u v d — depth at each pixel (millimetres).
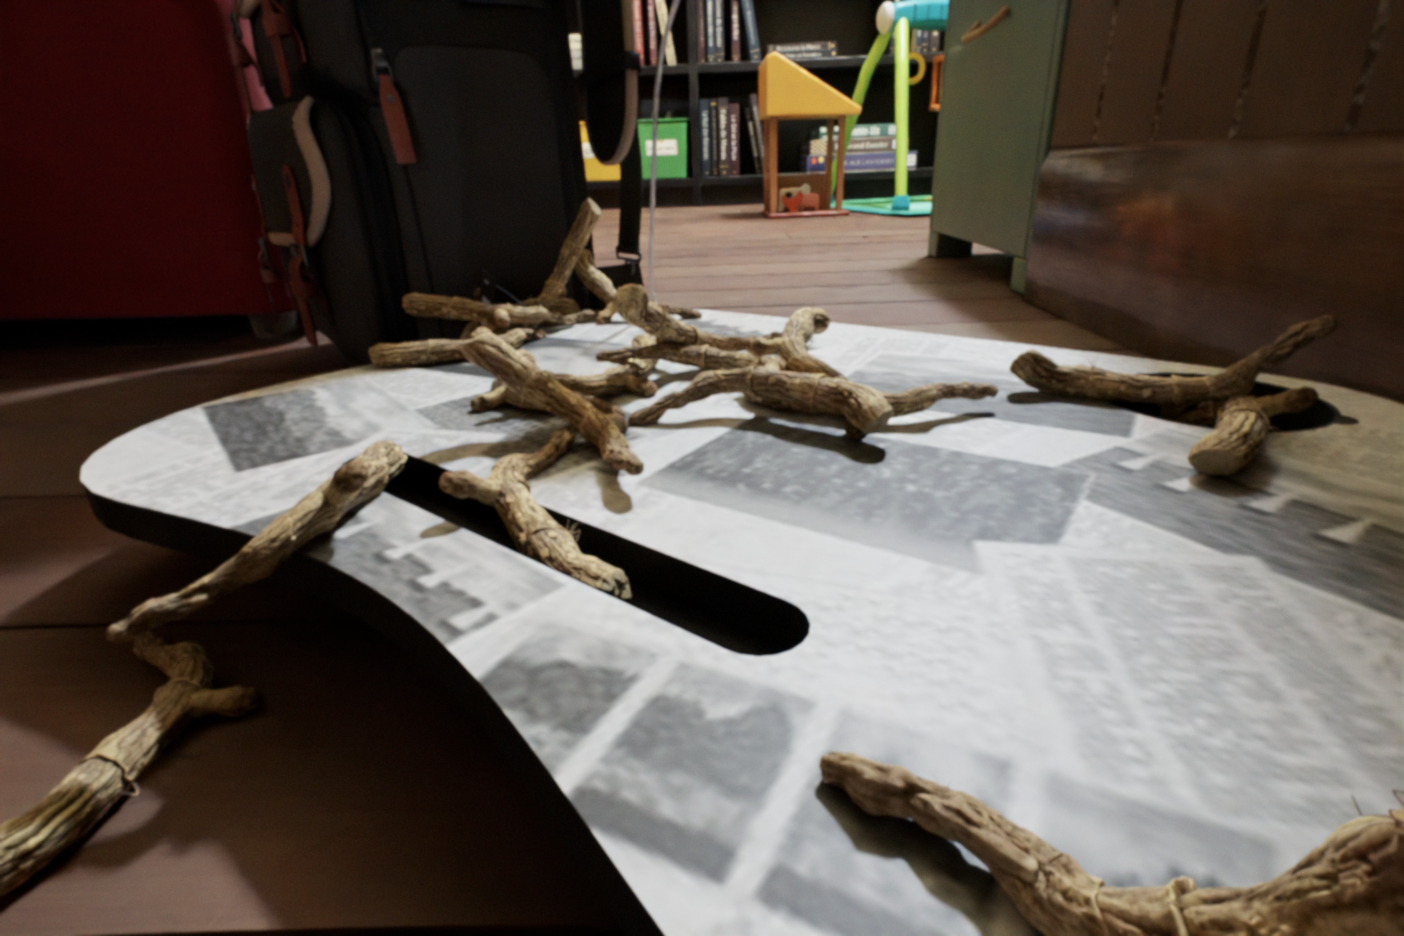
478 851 187
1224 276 502
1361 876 74
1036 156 810
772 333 397
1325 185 421
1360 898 74
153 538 260
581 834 130
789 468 266
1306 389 273
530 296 537
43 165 682
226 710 232
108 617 294
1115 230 635
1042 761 136
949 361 394
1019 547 208
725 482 257
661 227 1952
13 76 655
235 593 307
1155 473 251
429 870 182
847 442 288
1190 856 117
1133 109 615
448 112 473
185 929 171
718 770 136
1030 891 105
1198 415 306
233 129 673
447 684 182
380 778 210
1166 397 308
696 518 232
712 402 342
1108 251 646
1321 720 144
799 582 195
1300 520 218
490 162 494
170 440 318
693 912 111
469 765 213
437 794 204
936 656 164
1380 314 388
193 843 193
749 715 149
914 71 2852
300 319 878
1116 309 635
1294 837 120
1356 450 264
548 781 139
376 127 482
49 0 633
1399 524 214
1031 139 822
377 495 257
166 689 231
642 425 316
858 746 140
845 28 2803
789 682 158
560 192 536
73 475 438
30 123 669
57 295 730
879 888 113
